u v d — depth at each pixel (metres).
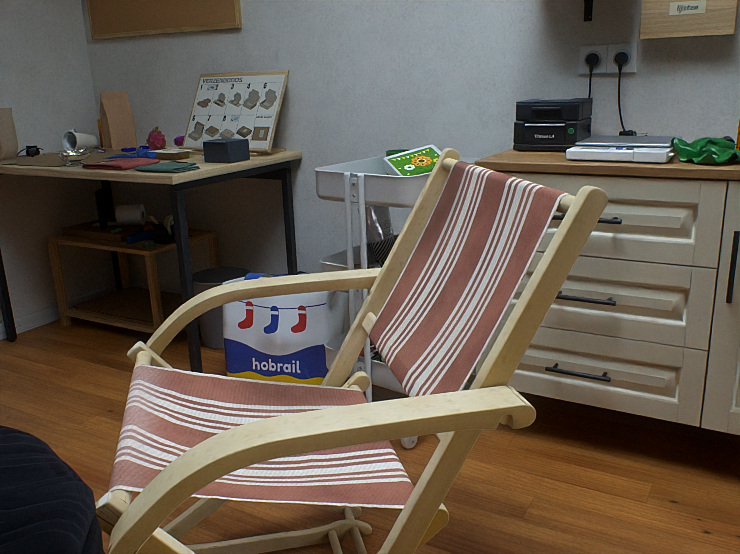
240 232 2.994
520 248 1.082
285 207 2.746
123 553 0.857
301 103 2.667
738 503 1.686
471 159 2.076
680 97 2.015
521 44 2.199
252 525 1.668
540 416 2.140
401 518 1.039
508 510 1.690
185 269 2.281
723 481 1.776
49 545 0.326
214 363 2.625
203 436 1.231
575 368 1.865
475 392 0.977
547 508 1.693
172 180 2.148
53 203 3.099
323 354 2.256
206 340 2.773
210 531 1.652
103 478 1.889
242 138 2.632
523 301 0.984
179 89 2.953
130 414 1.169
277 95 2.599
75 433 2.137
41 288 3.094
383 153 2.547
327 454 1.250
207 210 3.056
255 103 2.641
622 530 1.603
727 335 1.651
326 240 2.778
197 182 2.283
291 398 1.432
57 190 3.109
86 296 3.293
